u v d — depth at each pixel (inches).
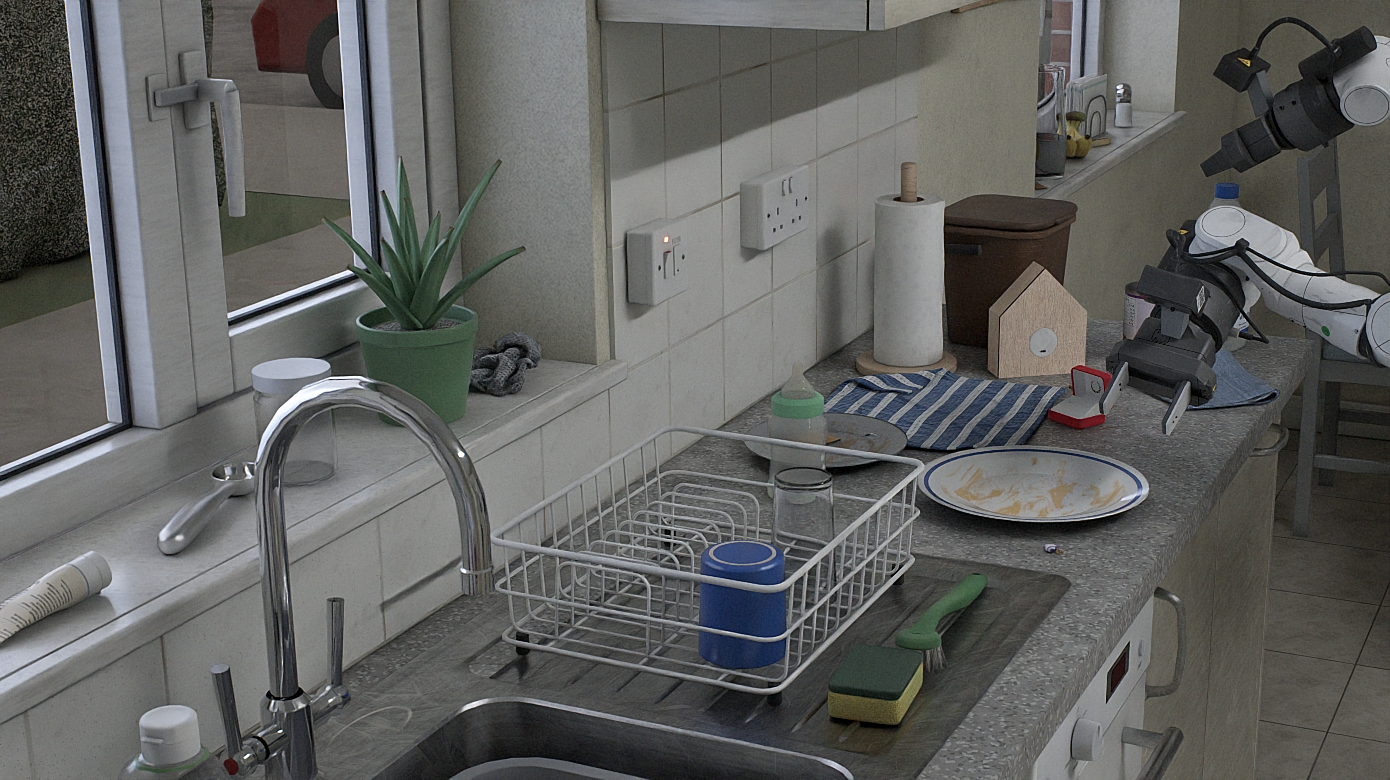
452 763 70.18
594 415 89.12
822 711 70.44
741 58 98.71
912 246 107.28
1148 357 88.28
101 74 70.55
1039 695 71.04
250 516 71.25
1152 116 182.78
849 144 112.80
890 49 116.89
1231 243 89.85
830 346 113.66
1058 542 85.31
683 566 80.94
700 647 72.50
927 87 124.18
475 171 89.54
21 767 59.32
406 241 81.06
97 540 69.18
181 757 49.88
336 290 84.08
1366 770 141.21
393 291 81.32
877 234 108.35
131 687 63.32
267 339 79.10
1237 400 103.50
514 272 90.05
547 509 86.23
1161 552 84.18
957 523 87.69
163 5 71.61
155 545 68.64
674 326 95.35
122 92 70.35
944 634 76.66
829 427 99.50
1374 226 206.54
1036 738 69.15
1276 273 88.90
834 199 111.71
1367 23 201.63
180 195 73.57
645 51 89.58
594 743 70.32
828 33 108.26
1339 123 102.79
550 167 87.79
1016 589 80.40
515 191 88.90
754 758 67.58
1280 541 183.85
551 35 86.03
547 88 86.81
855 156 113.83
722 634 69.63
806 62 106.02
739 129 99.43
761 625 71.22
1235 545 108.65
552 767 68.92
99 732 62.22
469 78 88.40
